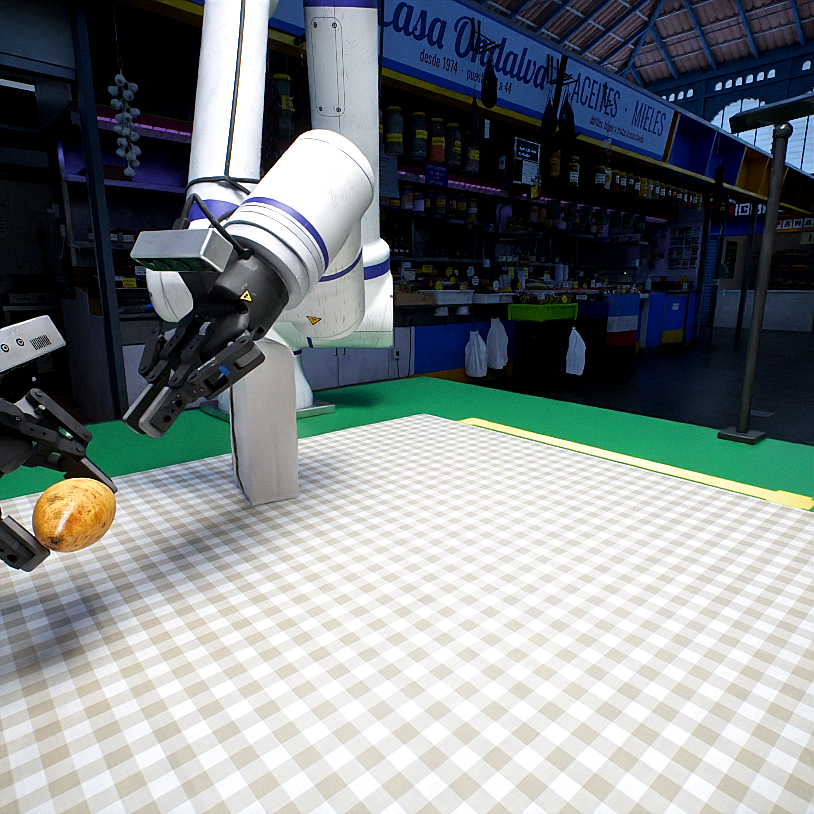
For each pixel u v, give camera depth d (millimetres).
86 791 301
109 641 427
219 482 768
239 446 687
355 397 1351
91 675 390
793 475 805
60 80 2899
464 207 5888
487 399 1331
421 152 4315
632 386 5386
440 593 494
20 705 362
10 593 492
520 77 4696
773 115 887
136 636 433
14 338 366
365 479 781
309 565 543
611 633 438
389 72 3855
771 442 974
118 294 3473
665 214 8506
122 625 447
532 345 5371
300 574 526
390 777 310
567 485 760
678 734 340
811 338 10253
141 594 491
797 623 451
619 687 379
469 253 6877
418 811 290
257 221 487
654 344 7919
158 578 518
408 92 4185
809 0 14903
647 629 443
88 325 3686
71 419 458
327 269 592
